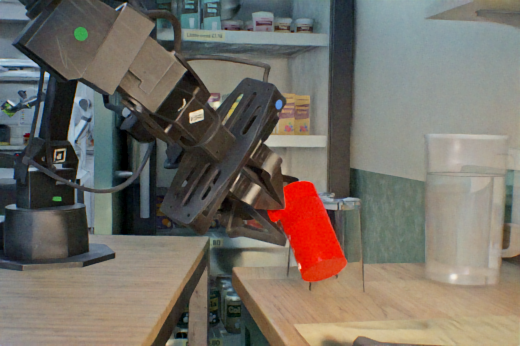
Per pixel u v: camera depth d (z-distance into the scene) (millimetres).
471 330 717
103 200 1560
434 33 1402
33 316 762
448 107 1341
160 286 914
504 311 798
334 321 749
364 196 1823
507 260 1097
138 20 514
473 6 931
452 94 1324
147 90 531
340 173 1885
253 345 971
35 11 493
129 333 704
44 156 1064
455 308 809
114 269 1019
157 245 1231
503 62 1143
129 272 1000
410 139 1523
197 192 611
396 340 681
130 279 954
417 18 1486
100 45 509
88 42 507
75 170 1128
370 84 1777
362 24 1838
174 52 553
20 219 1046
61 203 1107
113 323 739
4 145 7226
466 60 1269
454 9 956
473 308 810
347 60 1867
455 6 940
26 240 1042
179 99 578
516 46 1104
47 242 1046
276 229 748
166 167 890
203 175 640
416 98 1491
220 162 616
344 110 1875
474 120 1239
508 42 1127
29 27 491
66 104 1073
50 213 1047
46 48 494
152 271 1009
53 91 962
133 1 517
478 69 1225
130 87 528
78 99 4067
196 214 599
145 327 726
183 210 609
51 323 736
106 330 713
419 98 1476
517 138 1101
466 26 1269
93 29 507
